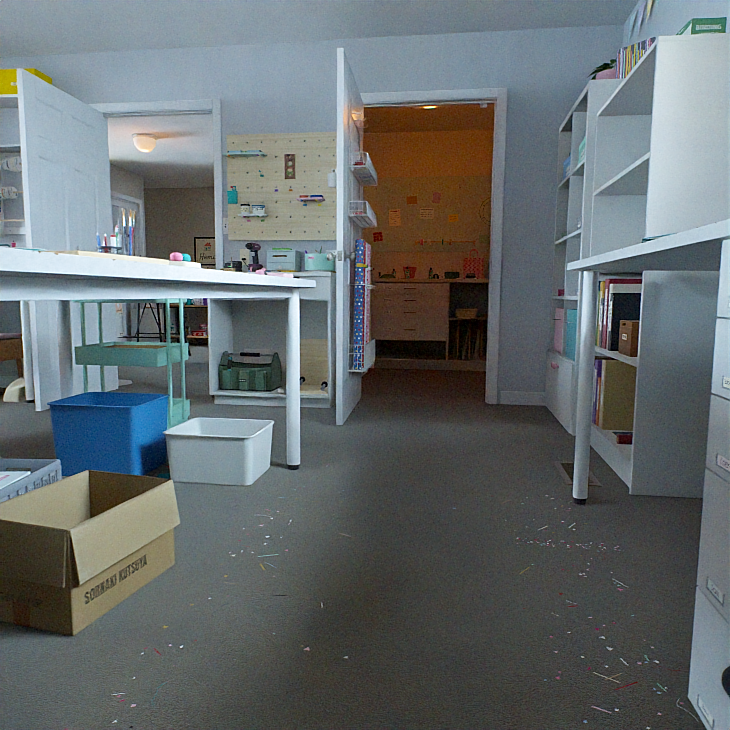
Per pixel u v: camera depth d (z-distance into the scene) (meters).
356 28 3.830
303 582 1.545
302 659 1.220
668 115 2.087
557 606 1.436
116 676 1.161
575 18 3.666
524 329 4.038
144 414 2.402
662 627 1.349
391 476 2.452
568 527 1.927
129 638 1.289
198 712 1.063
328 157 4.057
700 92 2.065
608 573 1.610
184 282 1.540
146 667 1.190
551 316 3.958
